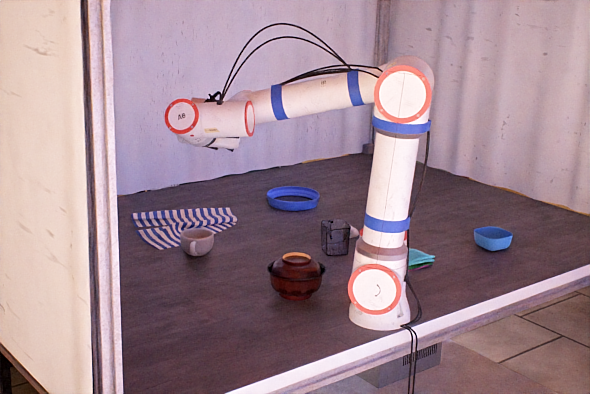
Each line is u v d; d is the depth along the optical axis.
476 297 2.261
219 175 3.261
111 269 1.537
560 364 3.837
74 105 1.448
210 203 2.956
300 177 3.285
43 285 1.705
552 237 2.715
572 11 2.868
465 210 2.952
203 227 2.717
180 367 1.868
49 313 1.704
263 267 2.421
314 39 3.394
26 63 1.591
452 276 2.392
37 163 1.627
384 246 1.886
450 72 3.331
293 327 2.067
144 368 1.860
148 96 2.991
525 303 2.382
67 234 1.572
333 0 3.386
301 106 1.990
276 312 2.144
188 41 3.039
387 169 1.838
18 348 1.876
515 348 3.972
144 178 3.068
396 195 1.852
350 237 2.653
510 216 2.903
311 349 1.962
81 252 1.514
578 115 2.929
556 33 2.931
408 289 2.299
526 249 2.608
